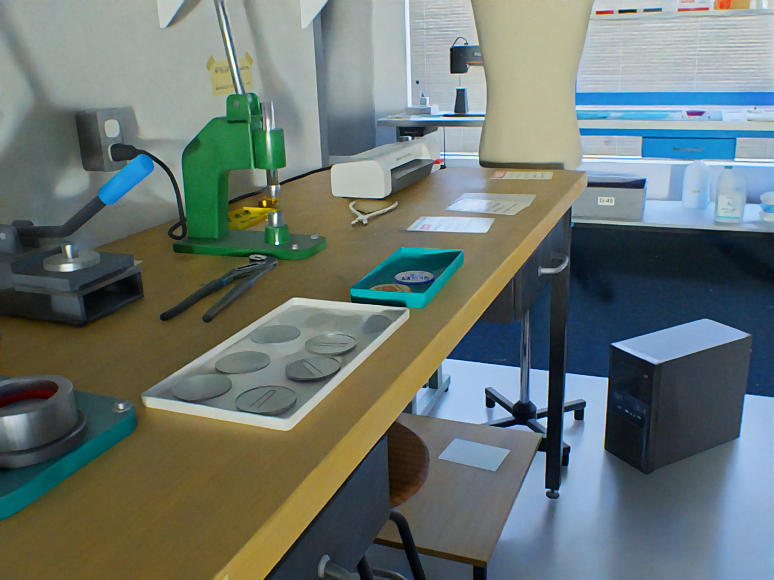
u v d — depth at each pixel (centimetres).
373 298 96.6
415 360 79.9
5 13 111.2
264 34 176.8
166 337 88.8
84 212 93.6
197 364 79.2
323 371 76.4
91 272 94.5
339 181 162.1
